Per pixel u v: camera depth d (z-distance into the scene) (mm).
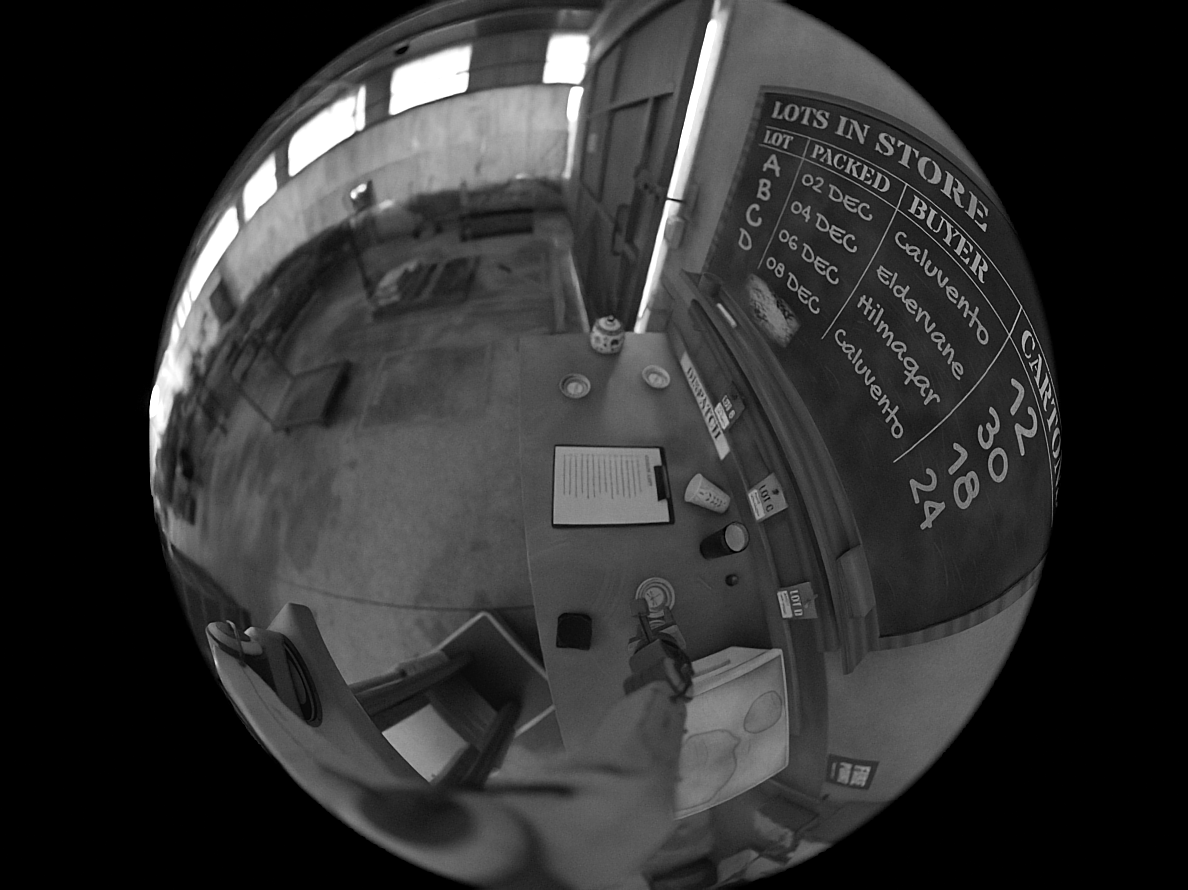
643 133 732
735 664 395
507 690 840
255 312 1567
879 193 157
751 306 591
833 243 308
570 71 1809
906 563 224
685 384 955
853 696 232
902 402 253
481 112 2160
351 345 2012
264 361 1486
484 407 1834
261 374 1617
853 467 365
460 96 1680
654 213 872
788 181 337
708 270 734
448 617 1130
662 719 140
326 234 2488
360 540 1208
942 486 175
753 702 314
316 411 1370
